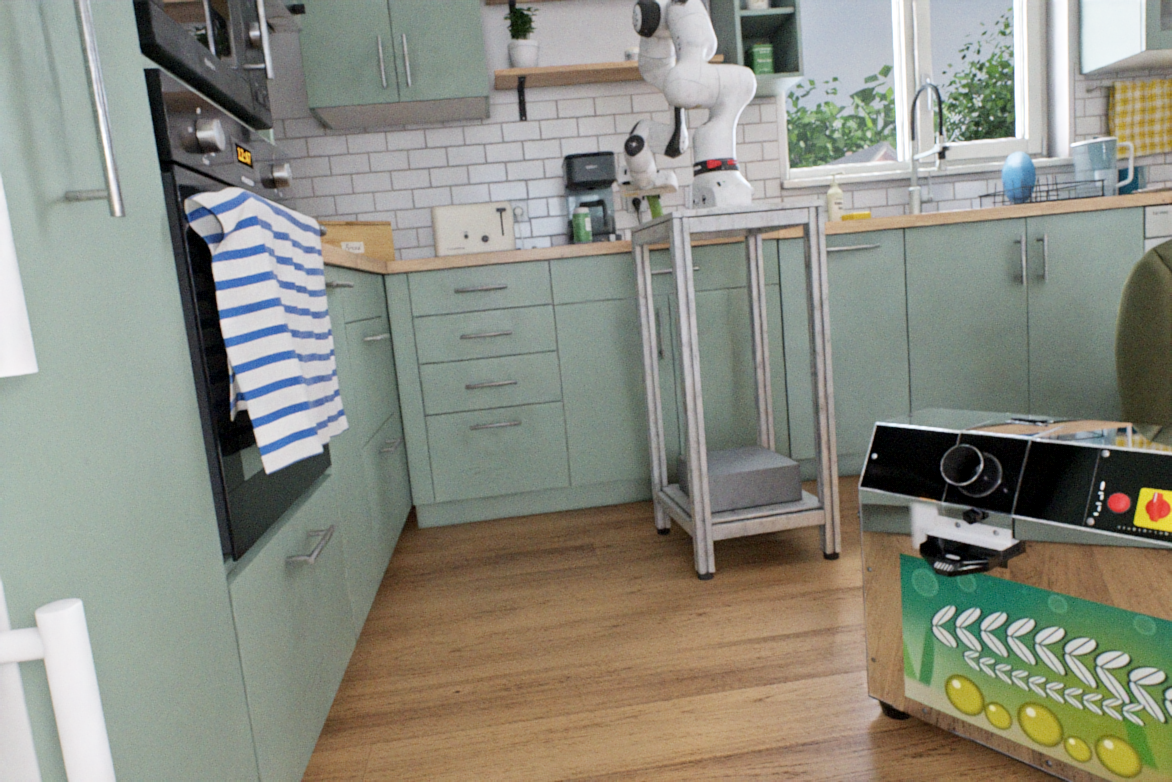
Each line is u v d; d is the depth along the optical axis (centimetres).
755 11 285.3
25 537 56.7
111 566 68.0
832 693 142.3
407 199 307.1
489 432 262.0
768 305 267.2
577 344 261.6
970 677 118.2
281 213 109.1
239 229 95.2
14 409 57.0
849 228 265.3
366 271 221.6
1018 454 111.2
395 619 194.4
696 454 195.7
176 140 91.3
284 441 97.5
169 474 81.3
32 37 64.6
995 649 114.2
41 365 60.9
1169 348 183.5
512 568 222.6
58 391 62.8
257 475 107.1
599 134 312.4
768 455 222.0
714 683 149.6
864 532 130.1
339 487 158.4
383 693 157.9
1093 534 100.8
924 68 334.4
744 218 190.9
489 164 309.0
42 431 60.1
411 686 159.7
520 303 257.8
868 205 328.0
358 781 129.3
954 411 134.7
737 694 145.0
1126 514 98.3
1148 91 329.4
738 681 149.5
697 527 198.0
